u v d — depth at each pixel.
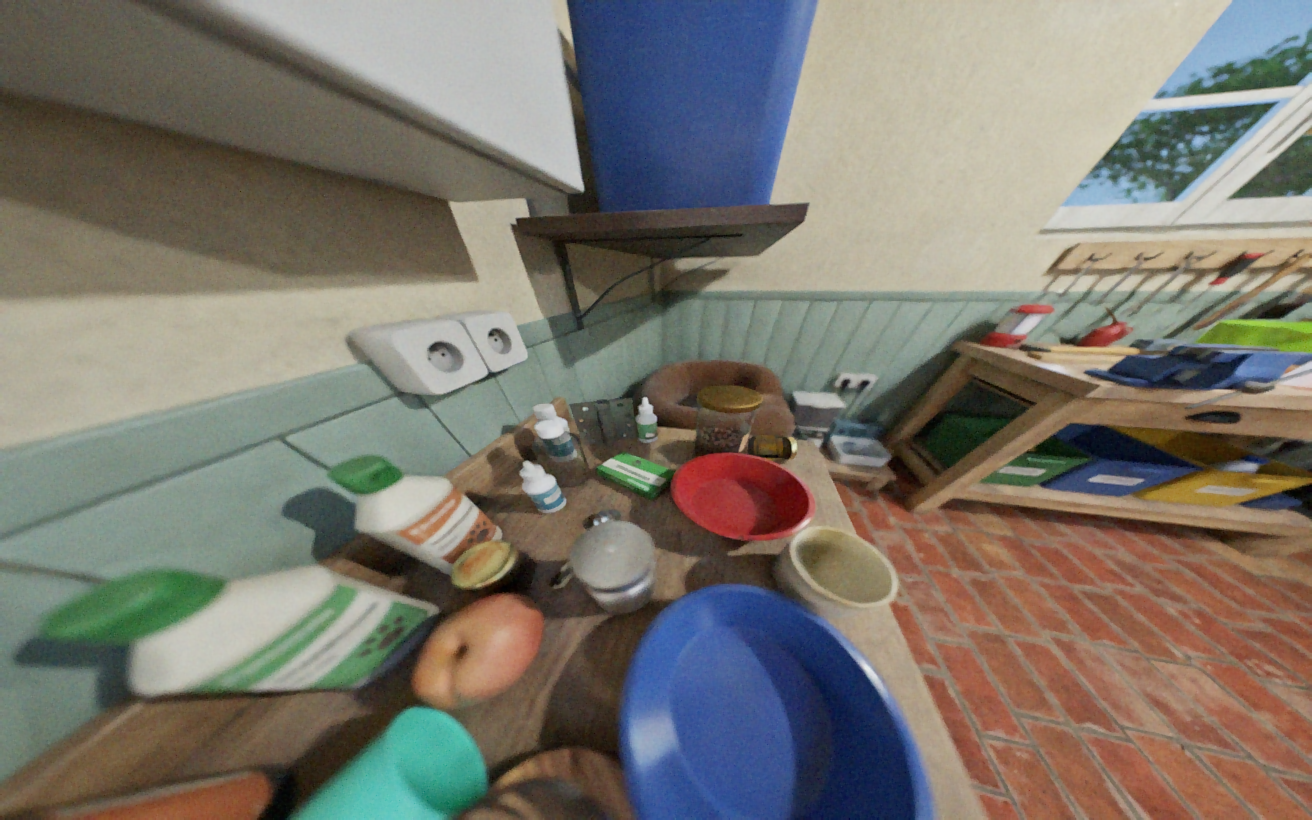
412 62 0.123
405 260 0.266
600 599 0.212
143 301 0.152
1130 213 0.893
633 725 0.159
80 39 0.089
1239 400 0.649
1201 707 0.698
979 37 0.657
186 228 0.160
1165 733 0.660
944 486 1.107
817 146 0.829
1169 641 0.823
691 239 0.469
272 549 0.209
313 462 0.224
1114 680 0.745
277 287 0.196
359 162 0.187
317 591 0.160
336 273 0.223
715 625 0.237
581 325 0.588
